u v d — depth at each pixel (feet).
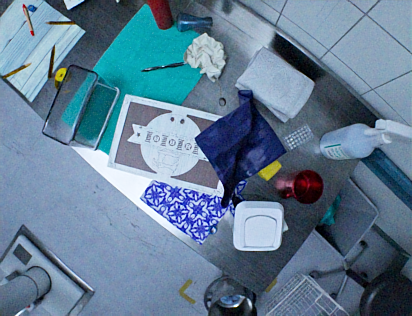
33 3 2.184
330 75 1.834
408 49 1.146
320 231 4.284
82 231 5.054
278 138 2.053
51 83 2.152
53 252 5.029
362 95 1.804
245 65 2.156
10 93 5.191
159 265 5.027
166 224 2.097
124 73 2.147
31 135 5.145
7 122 5.160
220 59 2.070
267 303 4.987
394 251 5.028
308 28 1.606
